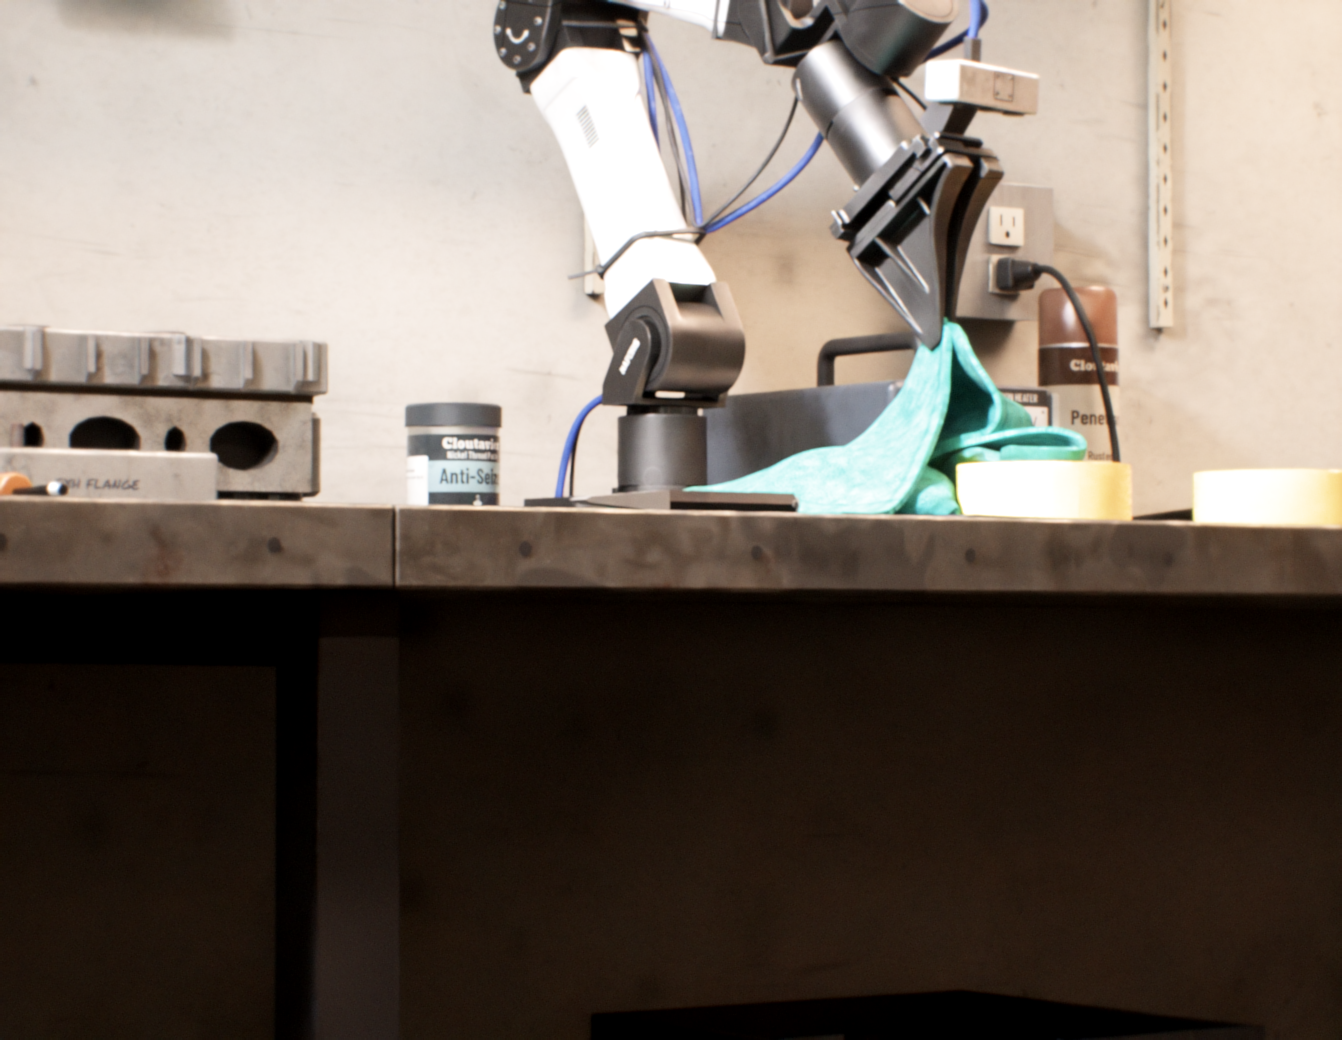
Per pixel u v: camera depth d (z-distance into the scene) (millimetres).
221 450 2458
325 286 2830
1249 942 3319
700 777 3004
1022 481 2384
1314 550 2408
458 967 2877
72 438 2401
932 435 2428
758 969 3030
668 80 2746
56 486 2118
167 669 2750
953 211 2493
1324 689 3376
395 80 2868
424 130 2881
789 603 2850
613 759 2959
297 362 2459
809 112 2537
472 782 2888
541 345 2933
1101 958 3226
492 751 2899
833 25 2522
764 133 3055
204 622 2165
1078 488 2384
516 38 2750
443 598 2482
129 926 2727
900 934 3109
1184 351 3296
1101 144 3250
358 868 2064
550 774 2927
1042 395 2792
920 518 2235
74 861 2705
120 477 2298
